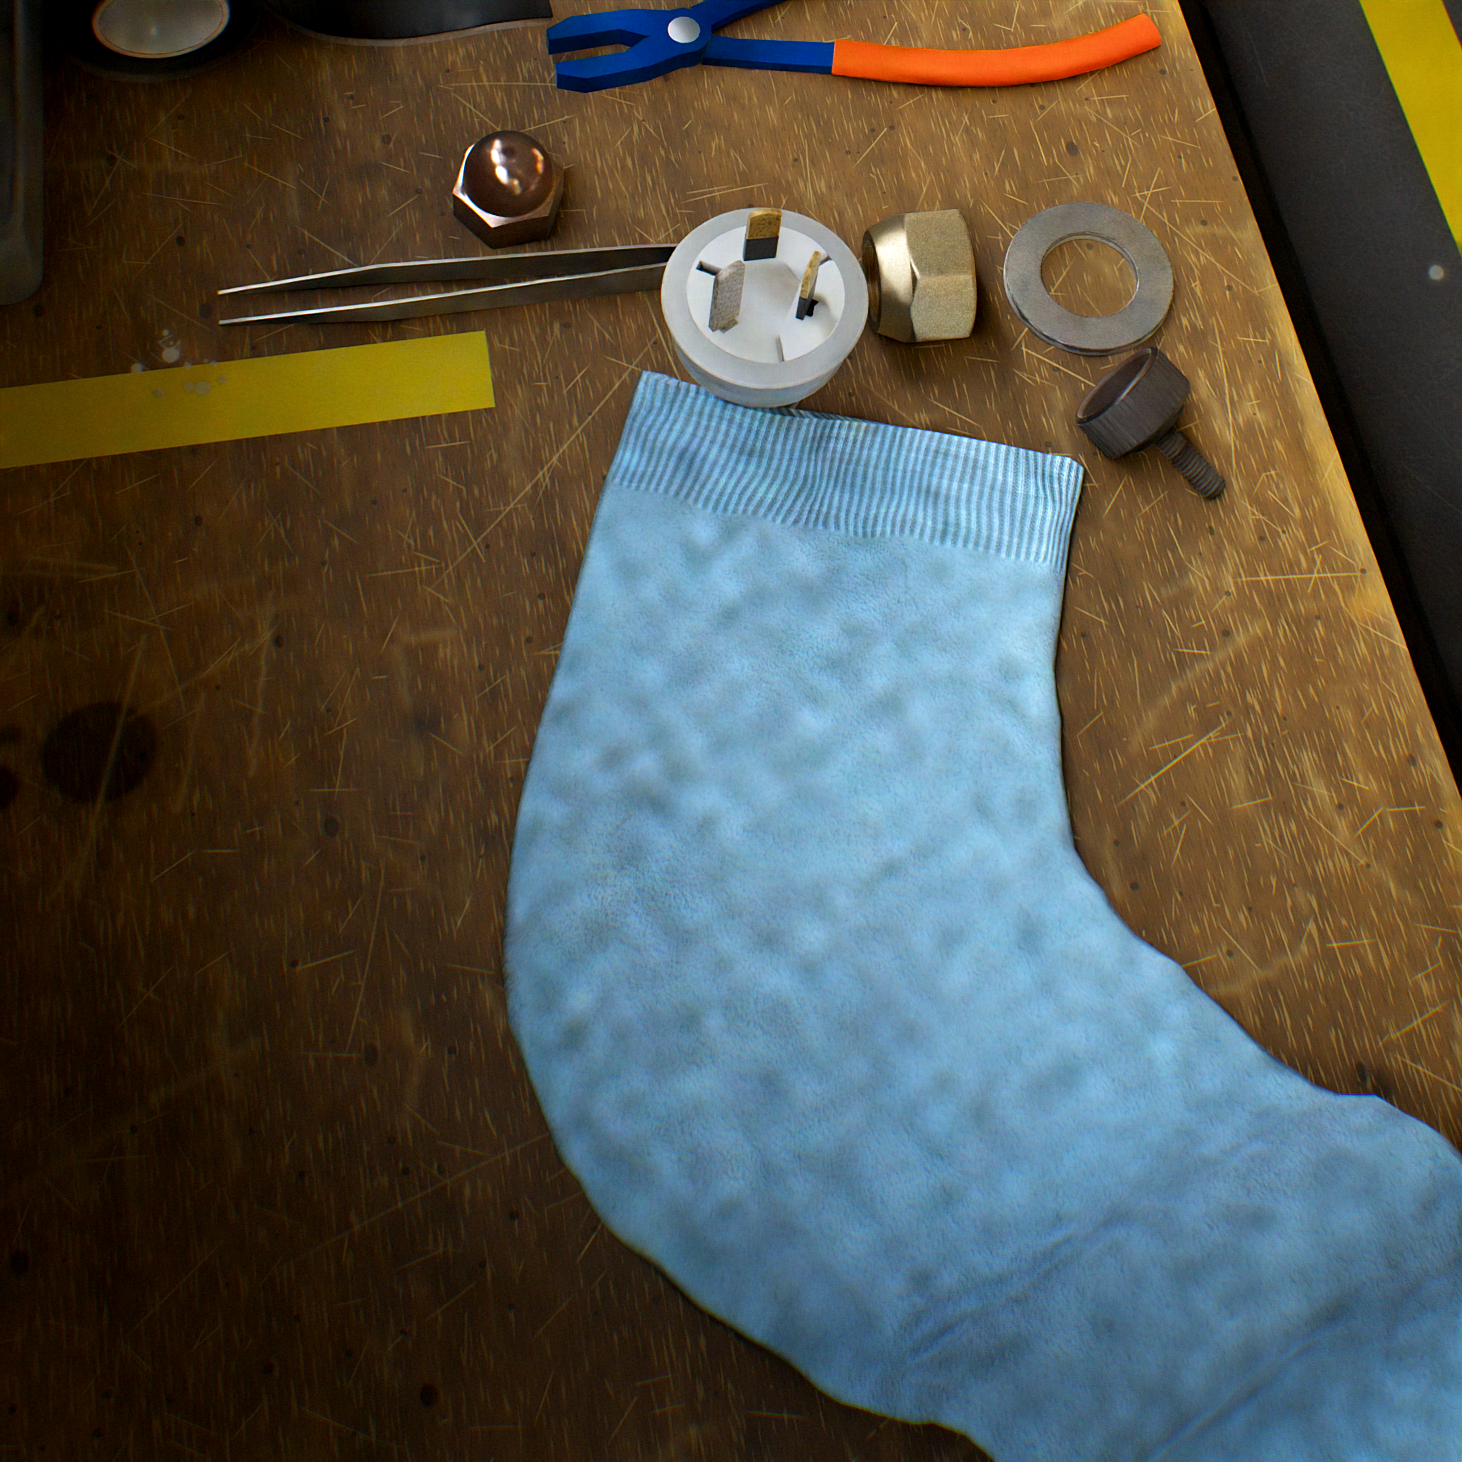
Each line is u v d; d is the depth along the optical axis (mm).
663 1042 480
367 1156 475
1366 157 1540
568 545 542
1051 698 529
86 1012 484
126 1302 458
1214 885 518
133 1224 465
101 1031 482
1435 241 1513
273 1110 478
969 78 609
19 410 546
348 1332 460
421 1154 476
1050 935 502
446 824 509
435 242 577
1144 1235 451
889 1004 490
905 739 518
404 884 502
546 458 552
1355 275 1495
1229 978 509
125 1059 480
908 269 556
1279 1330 445
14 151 547
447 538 540
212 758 511
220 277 567
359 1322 461
